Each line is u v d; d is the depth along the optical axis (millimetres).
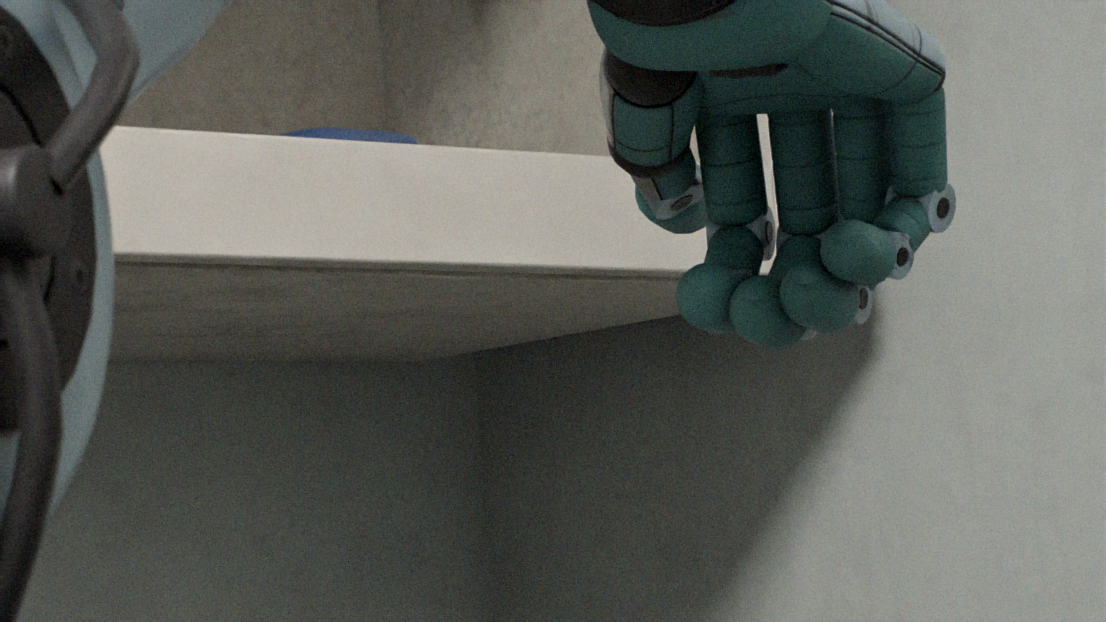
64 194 431
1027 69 1424
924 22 1472
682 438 1593
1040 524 1415
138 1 524
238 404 1612
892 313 1485
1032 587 1418
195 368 1597
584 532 1649
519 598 1688
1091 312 1394
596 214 1342
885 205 992
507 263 1306
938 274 1463
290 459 1629
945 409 1459
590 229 1339
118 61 445
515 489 1692
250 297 1333
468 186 1297
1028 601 1420
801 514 1529
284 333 1492
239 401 1612
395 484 1672
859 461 1500
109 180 1182
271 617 1609
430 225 1281
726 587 1568
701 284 987
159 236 1193
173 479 1580
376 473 1665
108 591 1547
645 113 956
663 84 943
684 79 947
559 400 1665
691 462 1588
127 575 1555
